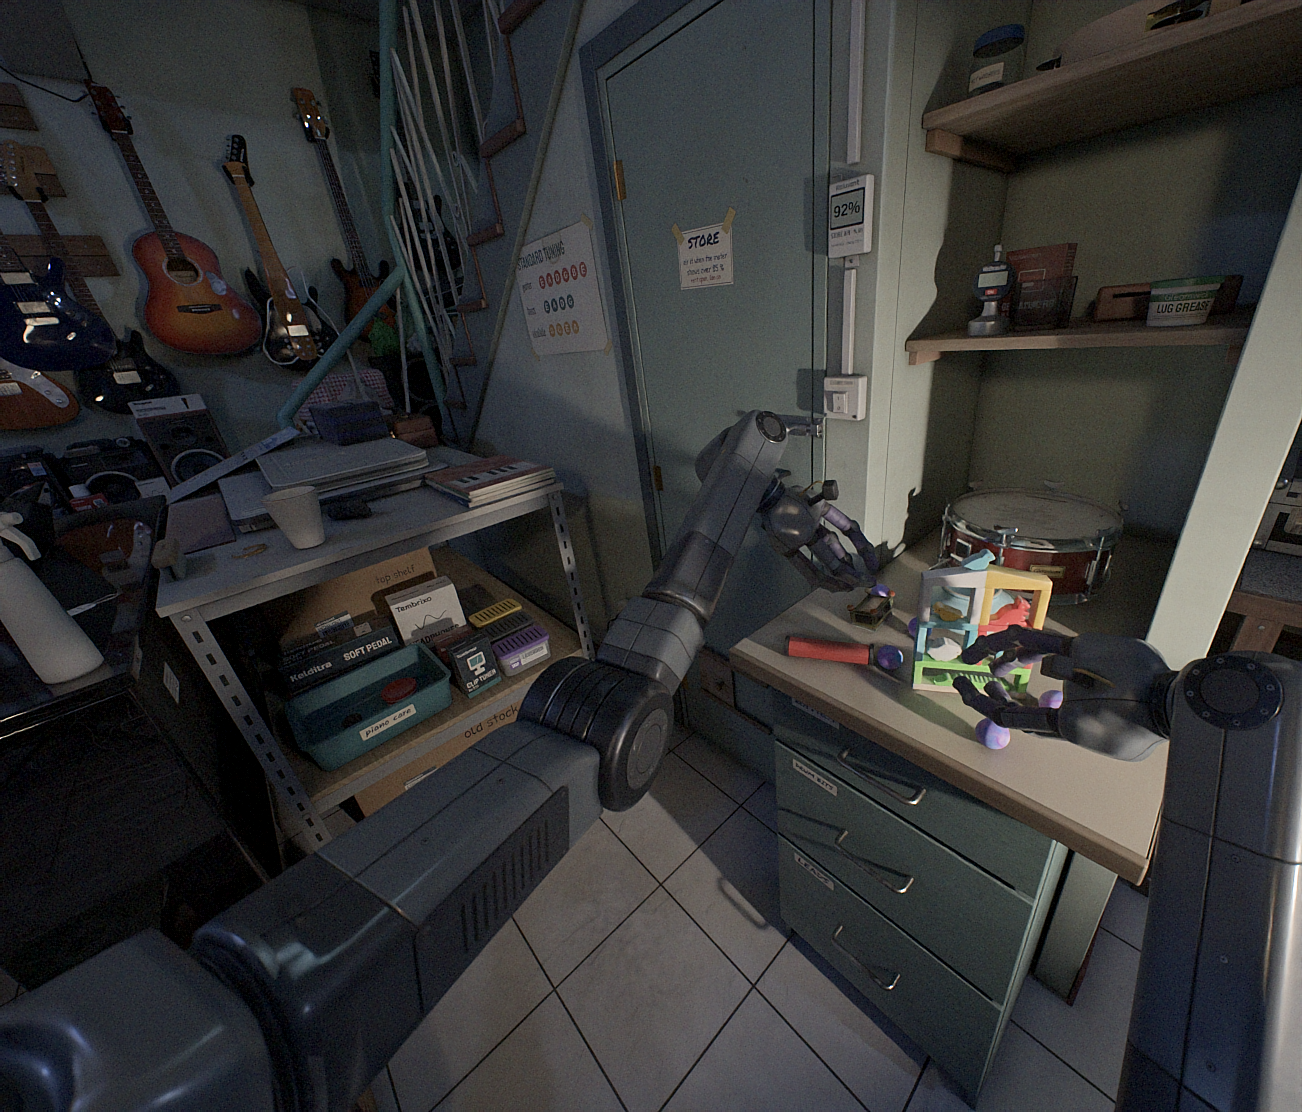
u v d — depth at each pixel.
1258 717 0.300
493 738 0.353
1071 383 1.059
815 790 0.855
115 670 0.716
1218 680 0.323
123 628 0.832
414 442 1.892
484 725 1.579
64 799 0.698
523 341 1.650
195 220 2.340
